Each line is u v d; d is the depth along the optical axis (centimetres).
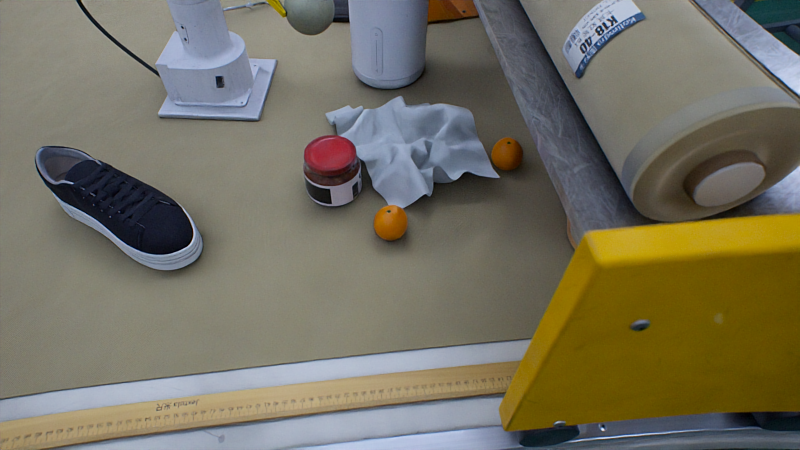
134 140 85.9
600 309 29.8
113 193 66.8
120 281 67.9
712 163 38.9
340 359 60.6
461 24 108.3
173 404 57.0
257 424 56.0
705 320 32.4
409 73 91.4
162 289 67.0
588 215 38.2
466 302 65.0
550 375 37.4
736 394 44.7
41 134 87.0
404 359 60.5
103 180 67.3
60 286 67.6
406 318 63.7
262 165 81.7
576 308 29.6
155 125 88.3
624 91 42.9
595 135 48.1
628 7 46.1
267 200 76.8
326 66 99.2
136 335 62.9
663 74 40.7
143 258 67.7
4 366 60.8
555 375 37.5
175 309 65.1
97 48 103.7
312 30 58.6
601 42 46.4
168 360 60.7
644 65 42.2
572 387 39.9
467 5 112.3
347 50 102.7
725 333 34.3
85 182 66.7
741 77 38.3
